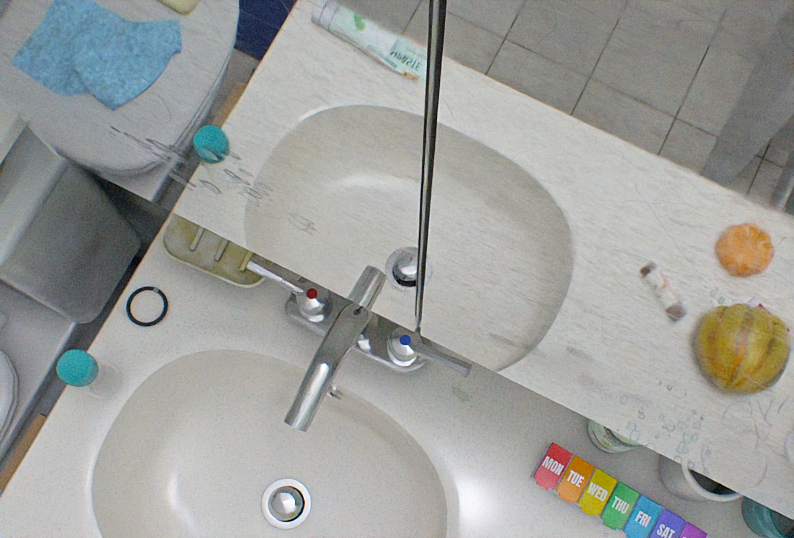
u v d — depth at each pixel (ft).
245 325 3.281
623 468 3.206
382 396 3.238
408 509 3.559
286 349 3.266
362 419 3.544
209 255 3.324
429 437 3.210
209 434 3.620
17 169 3.611
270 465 3.616
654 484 3.196
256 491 3.592
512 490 3.176
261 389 3.628
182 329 3.270
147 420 3.432
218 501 3.574
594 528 3.155
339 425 3.626
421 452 3.276
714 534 3.163
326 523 3.571
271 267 3.148
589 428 3.167
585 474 3.113
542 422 3.234
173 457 3.579
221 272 3.294
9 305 4.783
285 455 3.625
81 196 3.989
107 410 3.196
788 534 3.137
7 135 2.557
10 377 4.568
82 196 3.998
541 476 3.107
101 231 4.333
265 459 3.620
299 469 3.616
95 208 4.166
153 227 5.094
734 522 3.175
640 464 3.211
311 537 3.557
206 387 3.581
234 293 3.307
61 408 3.192
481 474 3.185
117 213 4.437
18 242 3.621
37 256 3.871
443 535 3.191
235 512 3.569
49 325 4.765
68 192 3.866
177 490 3.564
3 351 4.726
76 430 3.176
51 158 3.634
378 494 3.590
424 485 3.480
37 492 3.123
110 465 3.276
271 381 3.582
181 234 3.334
